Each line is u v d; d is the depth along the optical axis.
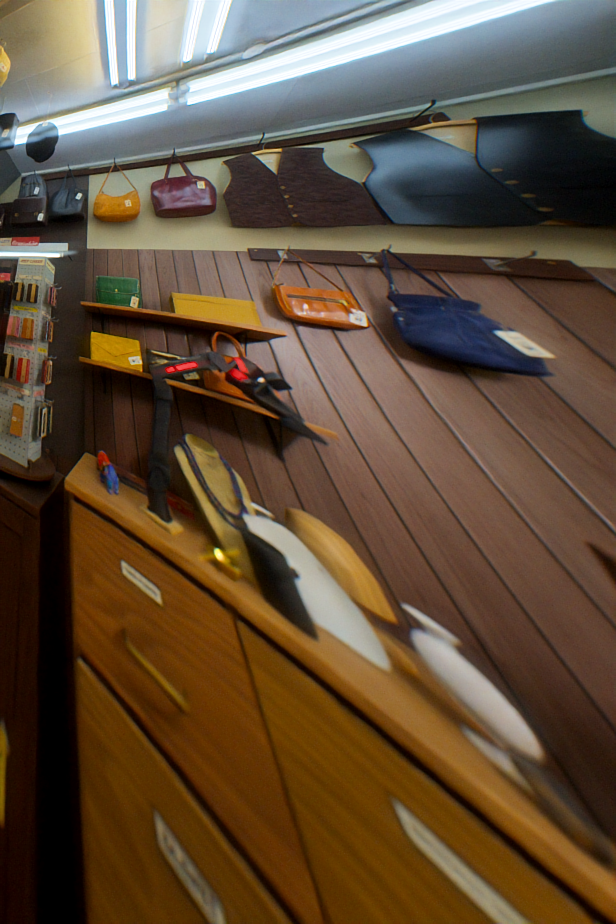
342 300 1.207
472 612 0.978
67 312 1.738
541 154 1.266
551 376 1.090
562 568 0.977
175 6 1.254
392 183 1.353
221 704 0.792
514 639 0.959
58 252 1.773
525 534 0.999
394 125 1.528
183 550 0.882
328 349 1.226
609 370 1.078
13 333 1.471
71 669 1.171
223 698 0.793
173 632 0.840
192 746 0.794
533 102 1.433
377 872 0.711
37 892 0.885
